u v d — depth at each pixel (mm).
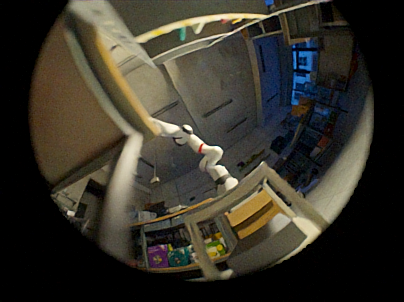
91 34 99
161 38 460
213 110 2993
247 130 4340
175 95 2439
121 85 178
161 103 2373
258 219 476
